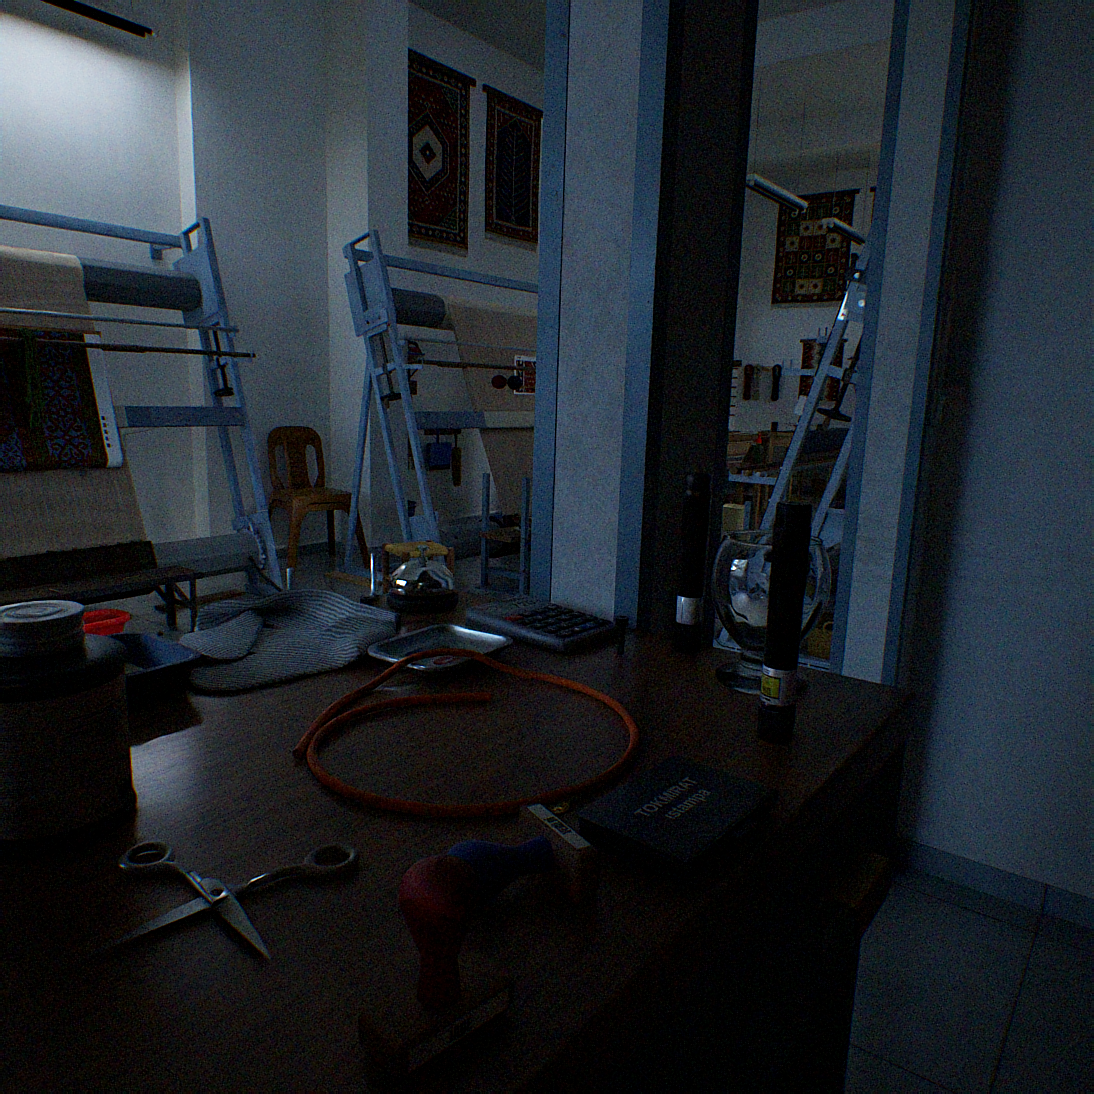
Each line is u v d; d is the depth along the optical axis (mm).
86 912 409
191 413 4303
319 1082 314
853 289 3362
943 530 1994
